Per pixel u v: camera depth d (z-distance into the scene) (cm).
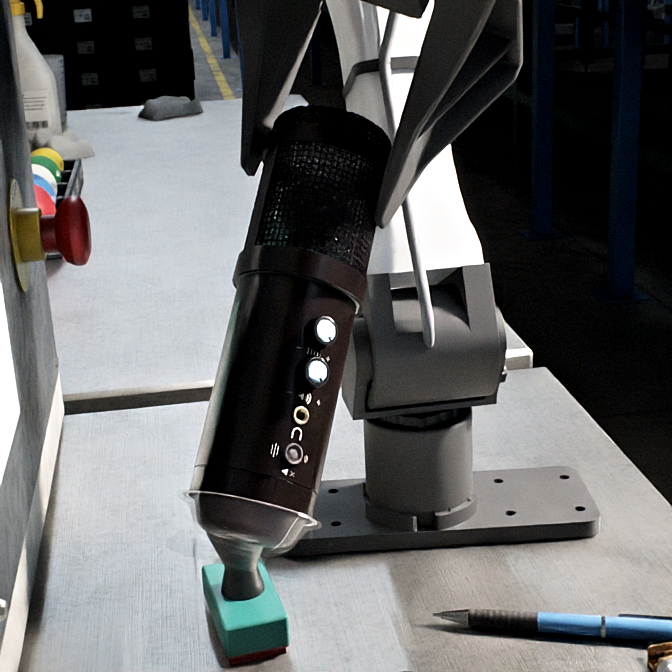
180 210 145.7
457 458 64.6
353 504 68.2
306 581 62.5
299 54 44.1
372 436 64.9
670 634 55.2
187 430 82.0
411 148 39.9
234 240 130.5
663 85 531.7
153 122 212.8
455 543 65.1
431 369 59.9
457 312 60.3
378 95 61.5
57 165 159.0
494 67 42.8
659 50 660.1
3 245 60.9
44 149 159.1
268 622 55.3
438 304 60.5
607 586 60.5
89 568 64.9
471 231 61.2
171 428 82.4
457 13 36.5
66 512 71.3
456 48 37.3
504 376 63.5
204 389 90.6
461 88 40.6
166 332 102.0
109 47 609.0
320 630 58.1
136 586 62.8
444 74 38.0
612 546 64.3
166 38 611.6
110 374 93.0
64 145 182.2
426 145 42.3
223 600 57.0
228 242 129.8
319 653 56.3
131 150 186.9
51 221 66.1
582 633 56.1
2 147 63.8
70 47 606.4
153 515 70.3
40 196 127.2
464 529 64.8
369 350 60.6
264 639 55.5
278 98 43.4
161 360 95.5
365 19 61.9
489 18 40.0
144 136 198.9
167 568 64.4
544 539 65.2
